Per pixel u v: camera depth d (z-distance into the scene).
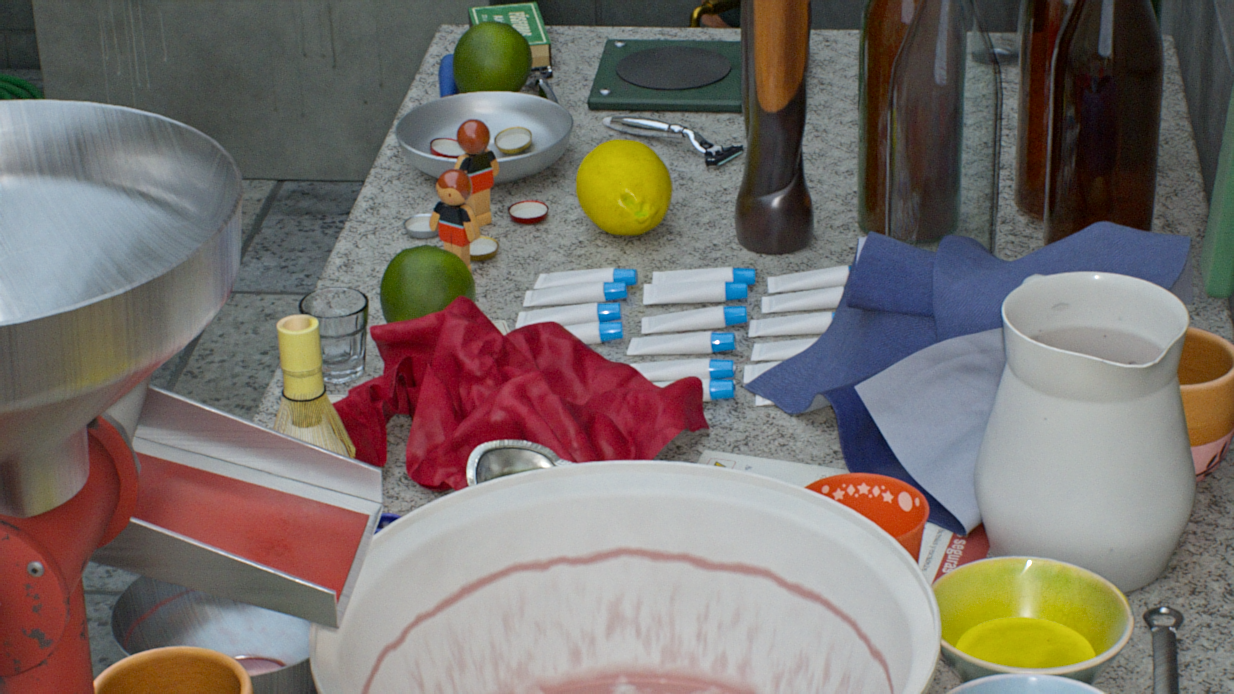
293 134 4.162
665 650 1.552
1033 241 2.084
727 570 1.529
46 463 1.162
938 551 1.684
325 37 4.079
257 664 1.584
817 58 2.441
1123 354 1.664
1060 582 1.547
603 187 2.071
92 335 1.059
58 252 1.238
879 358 1.827
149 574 1.298
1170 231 2.094
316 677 1.350
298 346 1.691
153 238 1.223
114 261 1.228
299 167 4.187
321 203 4.122
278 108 4.144
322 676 1.365
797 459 1.792
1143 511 1.593
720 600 1.535
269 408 1.876
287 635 1.594
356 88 4.113
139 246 1.225
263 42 4.095
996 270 1.816
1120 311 1.650
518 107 2.283
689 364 1.889
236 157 4.191
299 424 1.722
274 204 4.124
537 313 1.982
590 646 1.551
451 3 4.031
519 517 1.522
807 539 1.495
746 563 1.522
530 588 1.533
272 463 1.400
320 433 1.724
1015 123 2.294
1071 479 1.586
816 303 1.982
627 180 2.067
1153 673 1.559
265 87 4.130
